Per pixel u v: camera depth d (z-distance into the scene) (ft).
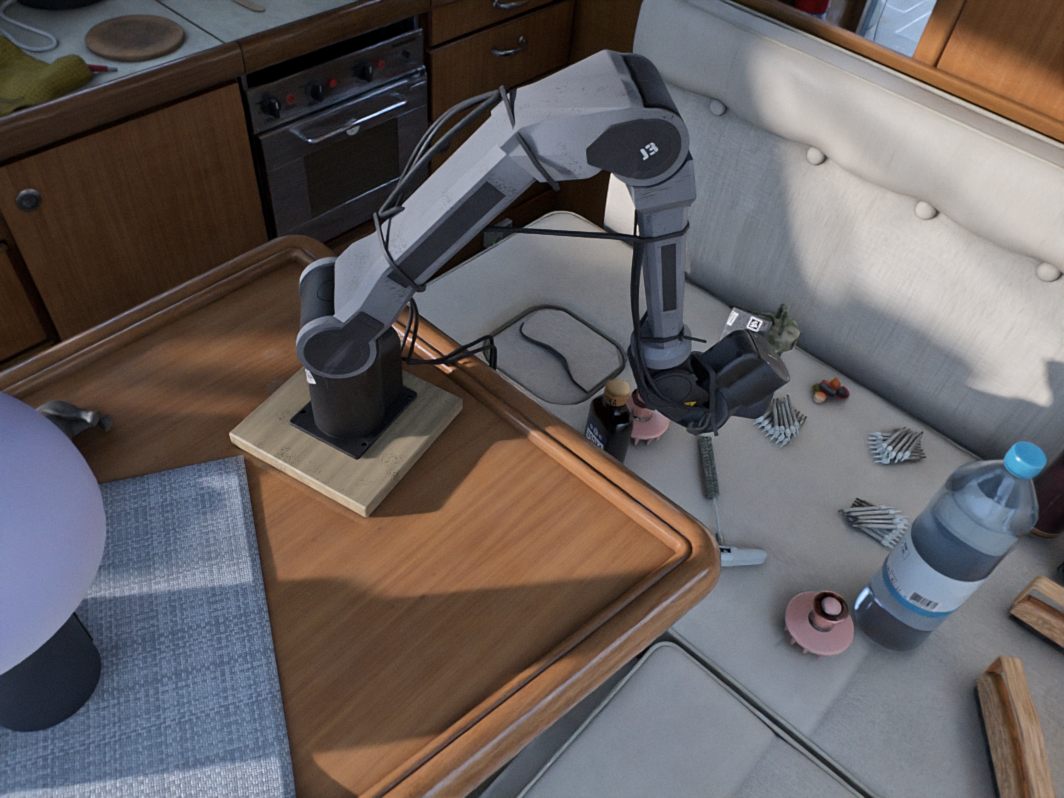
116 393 2.587
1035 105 3.415
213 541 2.268
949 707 3.042
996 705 2.922
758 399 2.656
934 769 2.887
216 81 4.894
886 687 3.074
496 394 2.687
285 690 2.024
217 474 2.413
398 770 1.890
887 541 3.472
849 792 2.839
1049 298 3.418
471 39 6.354
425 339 2.816
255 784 1.861
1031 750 2.702
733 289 4.493
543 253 4.595
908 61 3.611
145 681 2.000
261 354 2.753
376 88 5.936
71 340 2.649
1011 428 3.778
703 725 2.922
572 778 2.761
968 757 2.926
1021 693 2.837
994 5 3.325
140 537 2.256
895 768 2.877
